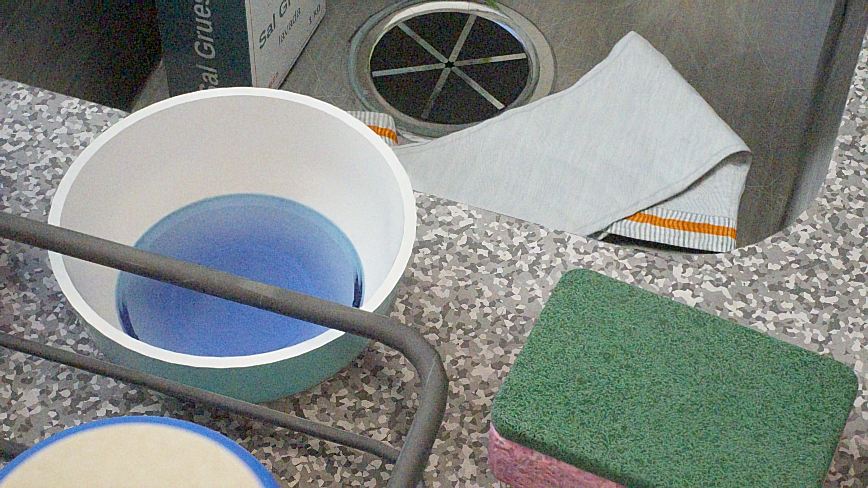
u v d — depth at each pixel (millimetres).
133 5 876
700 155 860
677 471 487
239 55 847
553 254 578
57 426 531
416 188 836
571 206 842
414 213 521
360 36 922
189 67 868
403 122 883
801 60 919
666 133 874
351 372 546
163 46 863
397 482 374
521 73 908
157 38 911
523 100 894
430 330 557
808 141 869
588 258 577
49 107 617
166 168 560
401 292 566
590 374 507
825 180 603
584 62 915
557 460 499
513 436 498
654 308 523
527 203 843
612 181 852
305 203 567
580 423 496
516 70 909
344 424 533
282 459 525
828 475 524
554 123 878
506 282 570
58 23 805
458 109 891
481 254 577
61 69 818
